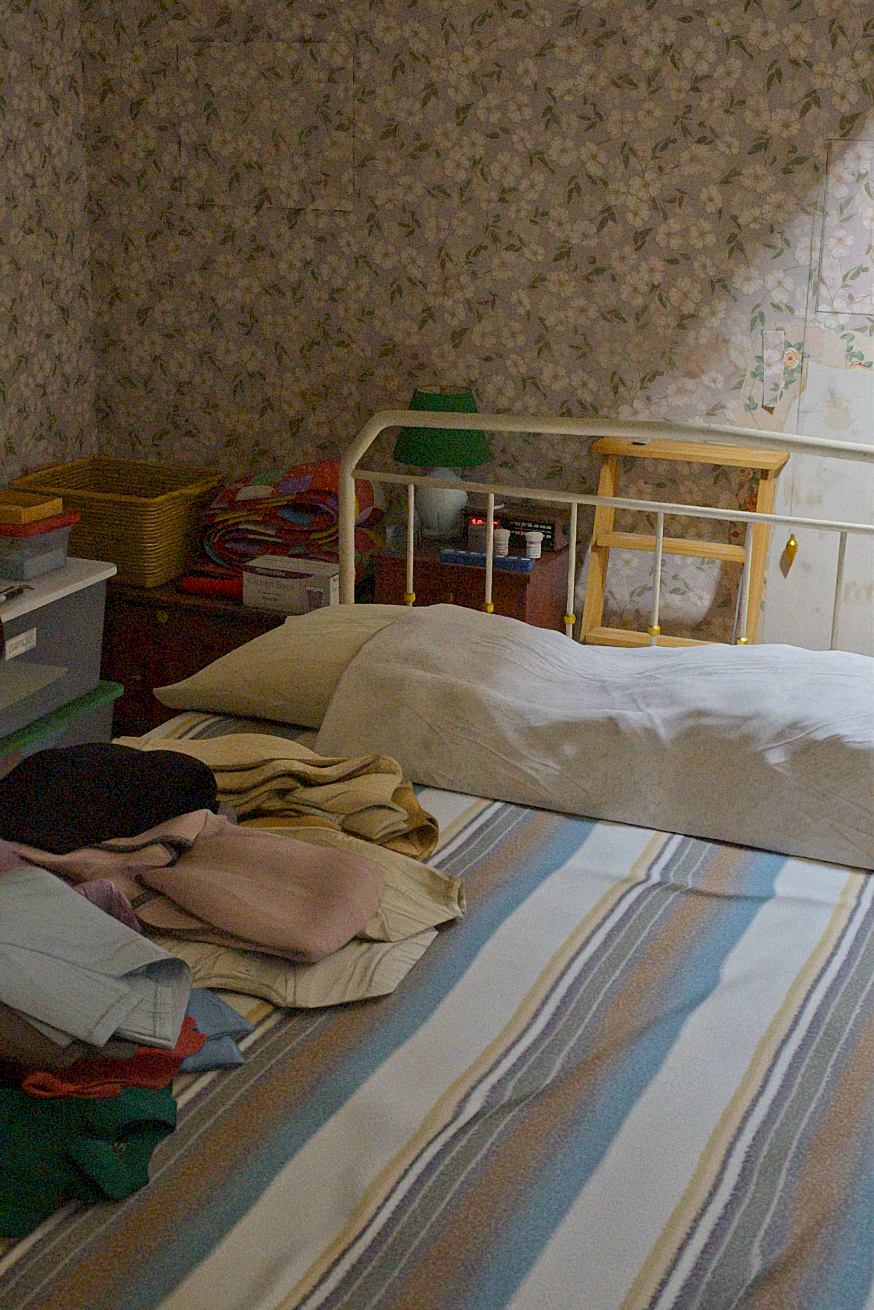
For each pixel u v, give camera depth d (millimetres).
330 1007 2185
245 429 4830
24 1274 1690
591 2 4141
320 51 4445
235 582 4399
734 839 2666
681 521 4398
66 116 4699
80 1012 1985
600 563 4352
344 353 4647
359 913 2294
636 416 4371
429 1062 2066
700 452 4209
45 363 4762
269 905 2288
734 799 2691
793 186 4069
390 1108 1972
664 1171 1865
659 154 4173
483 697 2898
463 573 4239
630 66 4144
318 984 2208
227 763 2747
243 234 4671
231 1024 2115
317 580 4283
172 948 2268
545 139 4274
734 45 4037
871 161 3985
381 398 4639
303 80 4484
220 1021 2119
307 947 2213
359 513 4423
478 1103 1984
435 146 4391
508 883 2531
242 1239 1746
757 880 2553
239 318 4744
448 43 4306
